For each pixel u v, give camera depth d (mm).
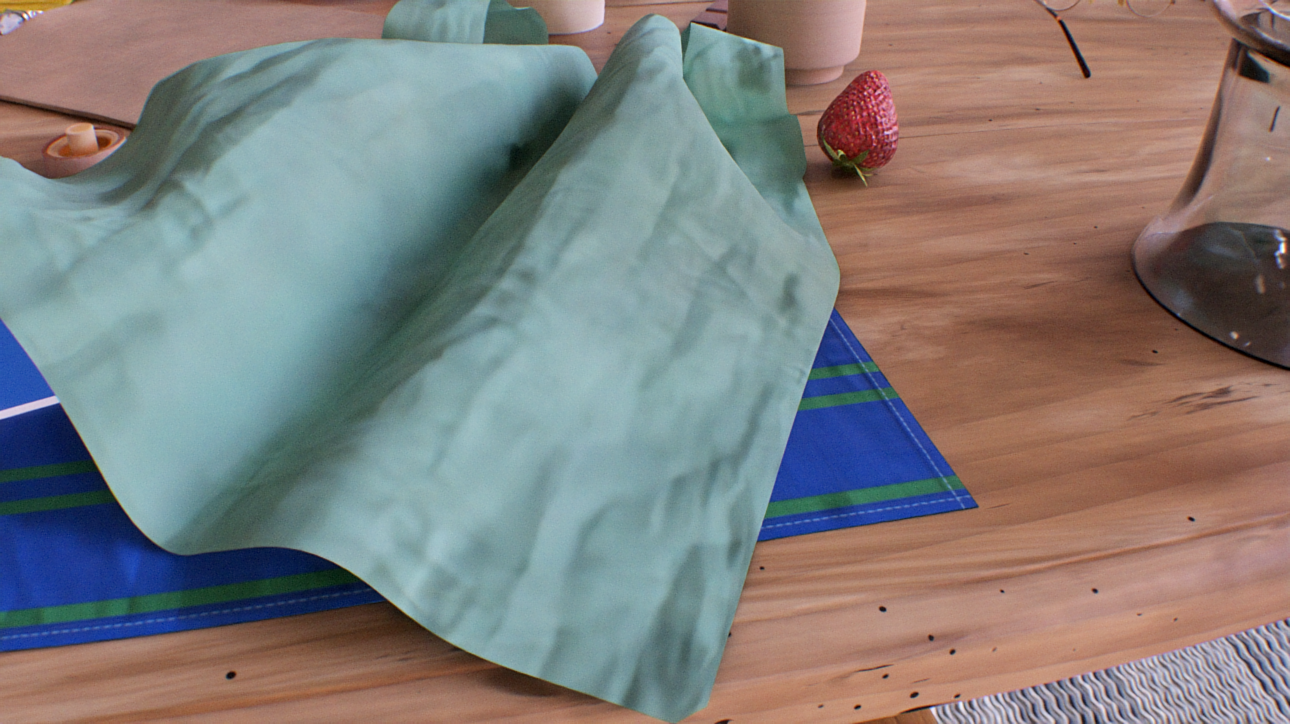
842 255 427
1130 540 290
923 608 272
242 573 275
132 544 283
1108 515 298
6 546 281
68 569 275
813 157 511
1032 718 1124
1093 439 328
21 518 290
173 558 279
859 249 432
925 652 264
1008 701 1143
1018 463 318
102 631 257
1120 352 369
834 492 304
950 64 632
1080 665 284
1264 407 342
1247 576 286
